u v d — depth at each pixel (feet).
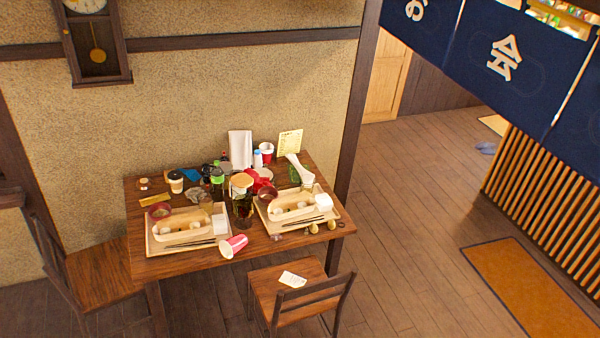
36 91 6.446
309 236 7.057
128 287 7.068
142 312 8.263
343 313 8.632
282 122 8.462
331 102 8.599
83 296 6.865
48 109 6.672
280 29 7.252
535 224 10.431
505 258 10.175
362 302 8.879
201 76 7.255
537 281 9.708
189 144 7.994
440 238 10.528
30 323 7.891
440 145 13.817
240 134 8.119
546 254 10.325
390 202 11.417
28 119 6.655
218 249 6.674
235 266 9.317
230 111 7.879
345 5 7.414
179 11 6.486
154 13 6.375
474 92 5.714
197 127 7.834
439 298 9.125
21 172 7.122
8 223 7.636
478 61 5.555
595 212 8.990
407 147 13.558
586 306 9.297
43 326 7.867
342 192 10.380
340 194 10.399
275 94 8.006
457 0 5.715
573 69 4.375
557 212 9.786
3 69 6.104
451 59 6.018
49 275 5.966
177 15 6.511
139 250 6.525
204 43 6.873
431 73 14.268
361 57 8.175
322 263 9.592
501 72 5.238
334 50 7.886
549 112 4.713
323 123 8.859
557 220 9.882
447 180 12.391
